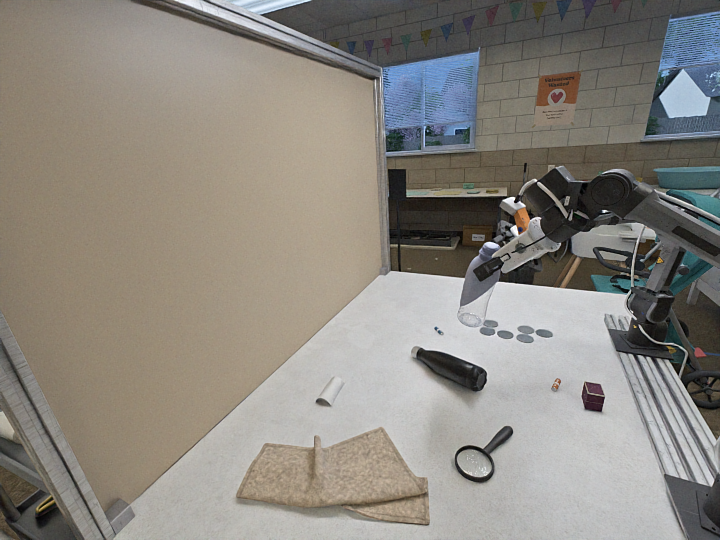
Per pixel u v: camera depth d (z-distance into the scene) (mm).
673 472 666
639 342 1035
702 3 3292
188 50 734
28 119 513
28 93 510
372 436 832
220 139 831
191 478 762
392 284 1731
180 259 765
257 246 984
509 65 4061
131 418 699
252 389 1024
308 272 1236
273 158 1009
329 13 4192
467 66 4253
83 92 571
